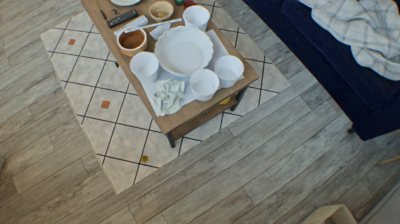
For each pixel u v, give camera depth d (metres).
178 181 1.240
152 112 0.911
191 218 1.182
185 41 0.996
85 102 1.381
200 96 0.869
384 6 0.957
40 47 1.522
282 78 1.428
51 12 1.624
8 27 1.593
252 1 1.397
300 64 1.468
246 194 1.218
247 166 1.264
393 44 0.855
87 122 1.341
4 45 1.539
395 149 1.286
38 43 1.534
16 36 1.561
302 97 1.393
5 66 1.480
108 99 1.387
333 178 1.239
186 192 1.222
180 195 1.218
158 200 1.210
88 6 1.089
